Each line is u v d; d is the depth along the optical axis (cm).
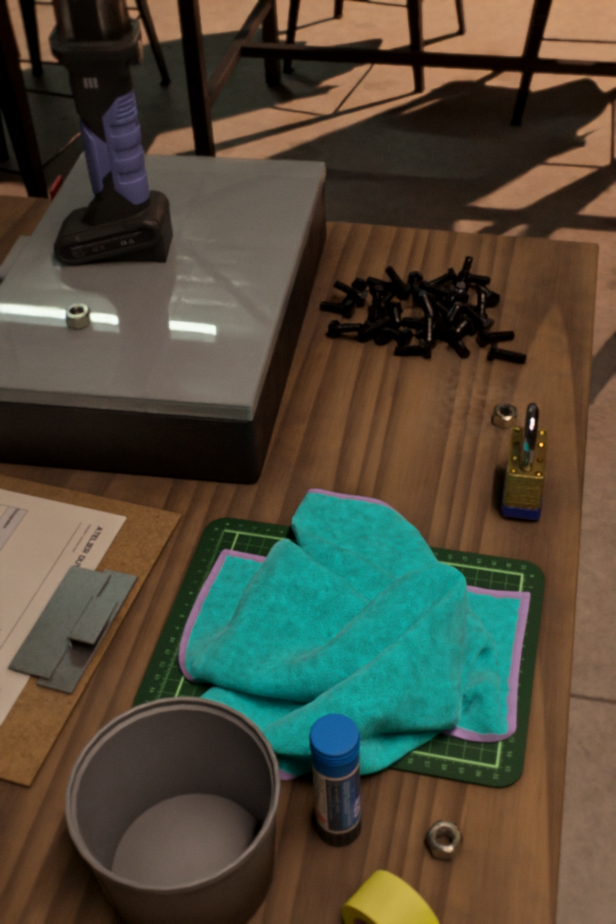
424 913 56.3
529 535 79.7
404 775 66.5
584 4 370.0
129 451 84.0
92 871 63.0
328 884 61.9
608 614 189.7
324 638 70.8
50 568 78.9
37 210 114.2
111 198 88.7
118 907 58.4
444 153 303.6
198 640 73.1
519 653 71.8
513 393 90.8
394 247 106.7
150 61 352.7
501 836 63.5
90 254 91.4
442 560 78.0
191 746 63.1
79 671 72.3
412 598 68.6
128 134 85.2
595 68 278.1
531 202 284.0
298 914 60.8
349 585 72.0
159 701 60.8
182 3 253.2
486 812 64.6
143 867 62.7
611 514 206.1
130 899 55.5
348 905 57.1
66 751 68.6
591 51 344.6
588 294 100.0
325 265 105.0
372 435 87.9
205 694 69.2
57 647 73.5
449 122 315.9
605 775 168.2
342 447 87.1
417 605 68.6
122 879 53.6
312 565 72.5
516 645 72.3
